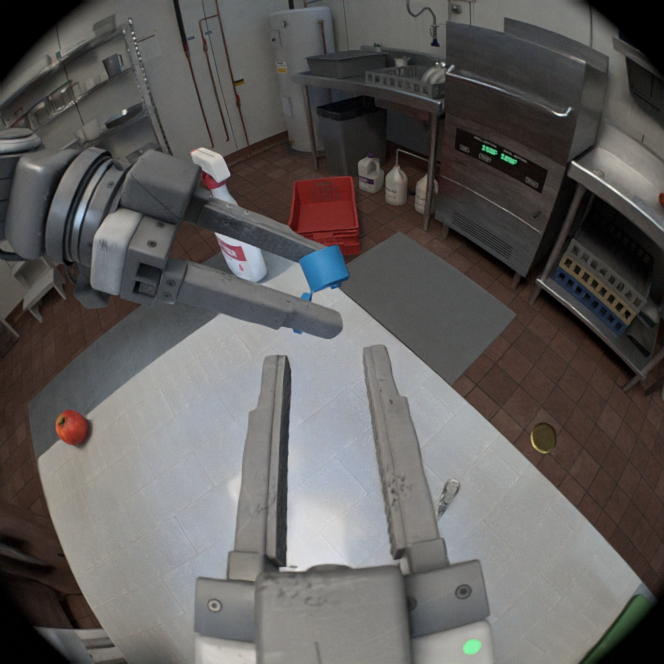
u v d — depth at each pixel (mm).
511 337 1545
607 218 1328
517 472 396
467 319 1622
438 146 2241
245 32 1874
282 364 155
